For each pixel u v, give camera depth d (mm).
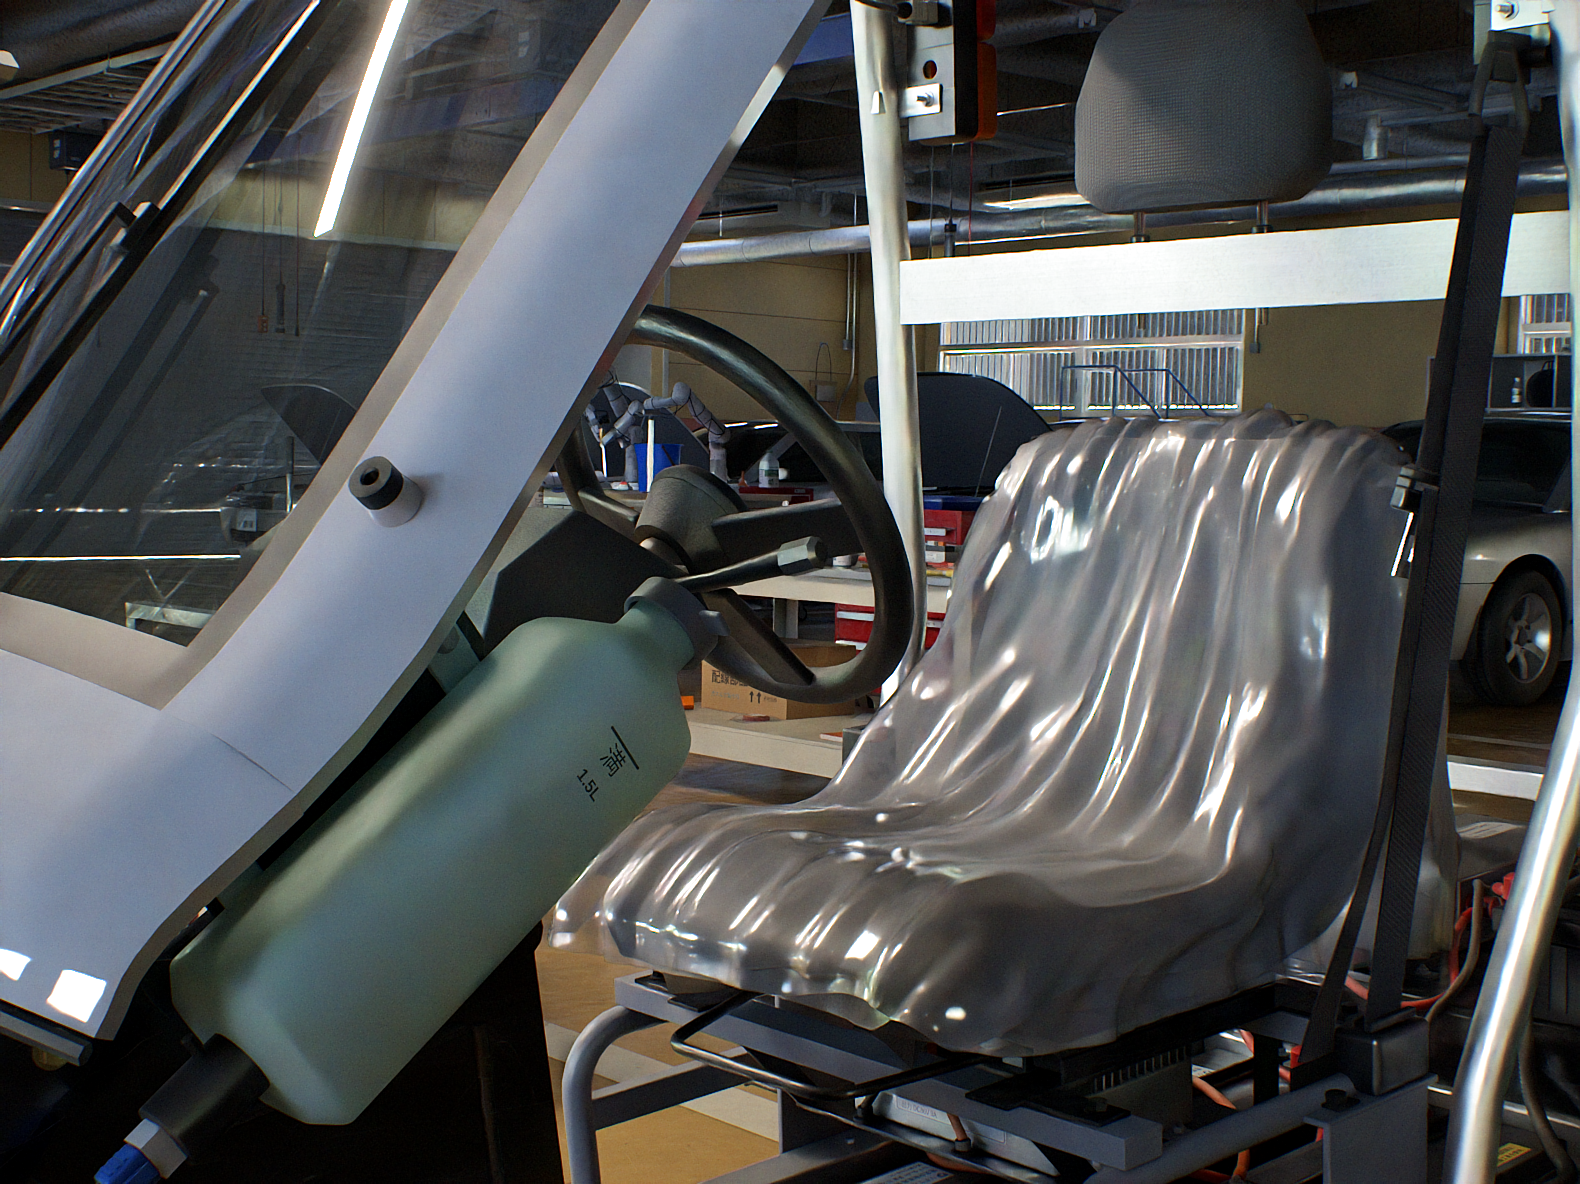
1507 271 1625
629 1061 3660
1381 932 1595
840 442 1372
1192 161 1788
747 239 21766
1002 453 13374
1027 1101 1483
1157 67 1810
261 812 894
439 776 975
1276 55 1743
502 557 1227
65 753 932
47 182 18694
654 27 1054
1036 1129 1475
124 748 921
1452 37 15801
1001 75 19087
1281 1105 1541
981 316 2027
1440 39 15872
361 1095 933
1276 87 1740
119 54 16439
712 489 1461
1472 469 1593
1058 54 14877
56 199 18757
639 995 1800
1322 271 1746
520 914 981
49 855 886
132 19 13980
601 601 1258
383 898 935
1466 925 2320
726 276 23885
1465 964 2172
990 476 13651
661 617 1069
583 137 1032
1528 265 1612
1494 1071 1601
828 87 17899
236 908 960
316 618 934
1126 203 1857
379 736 1038
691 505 1460
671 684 1047
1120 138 1843
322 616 934
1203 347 22194
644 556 1277
